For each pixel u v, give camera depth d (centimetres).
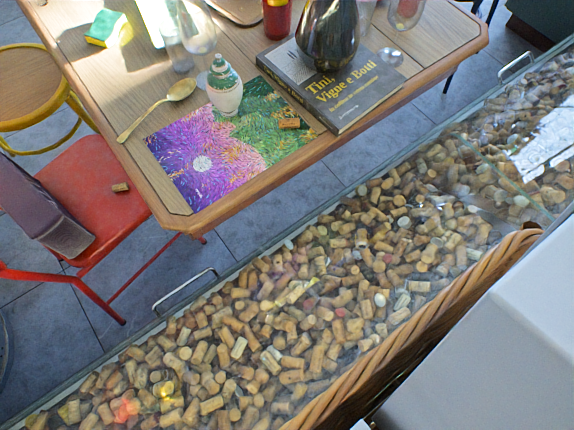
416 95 107.7
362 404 26.8
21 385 130.4
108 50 94.7
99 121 85.3
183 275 147.4
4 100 125.3
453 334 7.7
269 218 158.1
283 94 89.1
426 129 178.5
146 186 78.2
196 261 149.9
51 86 128.4
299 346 75.9
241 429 71.1
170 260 150.0
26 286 145.1
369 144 174.6
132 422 77.3
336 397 19.8
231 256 150.9
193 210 75.9
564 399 5.7
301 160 82.2
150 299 143.3
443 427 12.2
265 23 99.4
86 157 115.4
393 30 98.6
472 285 22.5
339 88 86.1
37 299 143.0
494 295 5.8
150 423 72.1
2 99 125.5
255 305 82.4
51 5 101.7
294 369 78.2
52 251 140.7
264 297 85.5
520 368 6.3
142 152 81.8
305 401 72.7
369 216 91.3
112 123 85.1
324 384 72.8
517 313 5.6
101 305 119.2
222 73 73.7
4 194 87.4
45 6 101.5
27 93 126.7
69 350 135.3
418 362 28.2
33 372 132.2
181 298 143.6
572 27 181.1
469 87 189.9
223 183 78.6
